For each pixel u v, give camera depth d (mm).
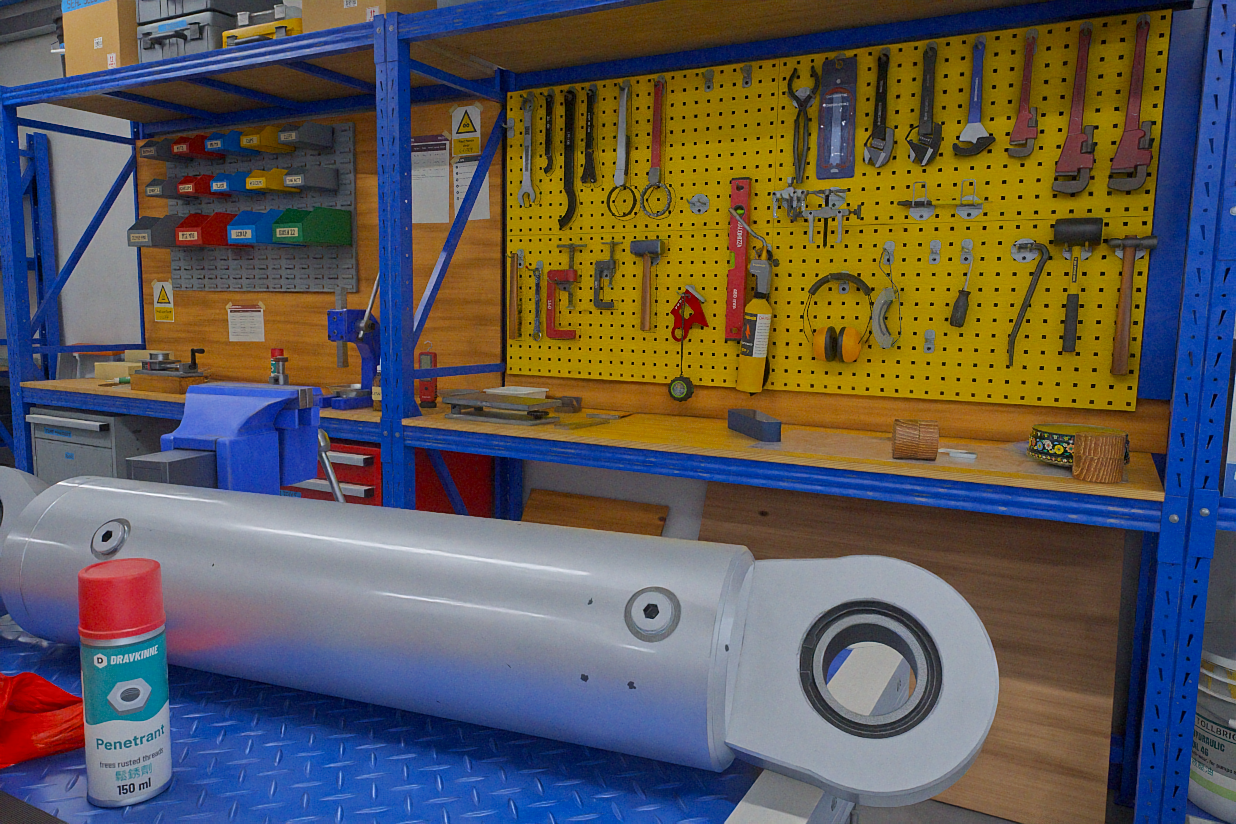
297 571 668
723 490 2718
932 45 2236
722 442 2169
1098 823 2068
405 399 2531
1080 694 2156
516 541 644
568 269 2784
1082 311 2138
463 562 635
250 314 3571
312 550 675
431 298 2640
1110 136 2075
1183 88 2000
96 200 4114
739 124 2500
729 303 2527
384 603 636
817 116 2394
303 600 658
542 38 2503
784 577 618
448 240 2710
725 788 598
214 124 3594
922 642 579
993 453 2065
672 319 2659
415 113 3070
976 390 2270
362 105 3211
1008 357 2226
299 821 552
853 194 2369
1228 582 2137
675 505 2831
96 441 3273
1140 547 2218
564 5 2149
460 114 2978
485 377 3039
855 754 548
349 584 650
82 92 3086
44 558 749
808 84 2397
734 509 2684
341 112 3341
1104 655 2158
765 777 608
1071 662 2184
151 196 3539
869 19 2296
